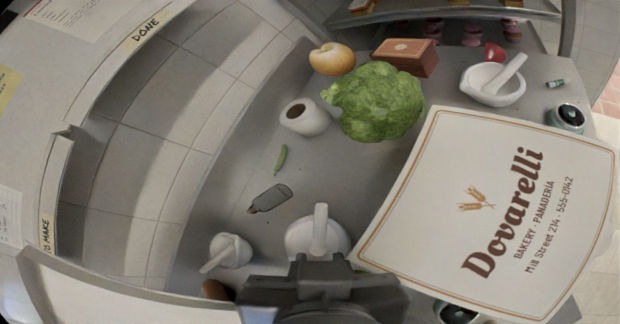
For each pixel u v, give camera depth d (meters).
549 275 0.080
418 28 0.605
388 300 0.105
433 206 0.165
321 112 0.386
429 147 0.187
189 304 0.135
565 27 0.127
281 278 0.143
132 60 0.238
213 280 0.380
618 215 0.343
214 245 0.389
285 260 0.342
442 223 0.154
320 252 0.279
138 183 0.315
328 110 0.433
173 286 0.367
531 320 0.064
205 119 0.385
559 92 0.187
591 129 0.145
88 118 0.219
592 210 0.077
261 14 0.369
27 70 0.087
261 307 0.101
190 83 0.336
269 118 0.470
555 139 0.117
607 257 0.295
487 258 0.120
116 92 0.242
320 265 0.135
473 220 0.141
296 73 0.481
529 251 0.102
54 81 0.139
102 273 0.251
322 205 0.259
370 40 0.696
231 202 0.456
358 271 0.262
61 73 0.143
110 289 0.098
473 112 0.173
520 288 0.090
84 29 0.132
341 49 0.387
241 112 0.424
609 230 0.057
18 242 0.100
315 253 0.280
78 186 0.226
